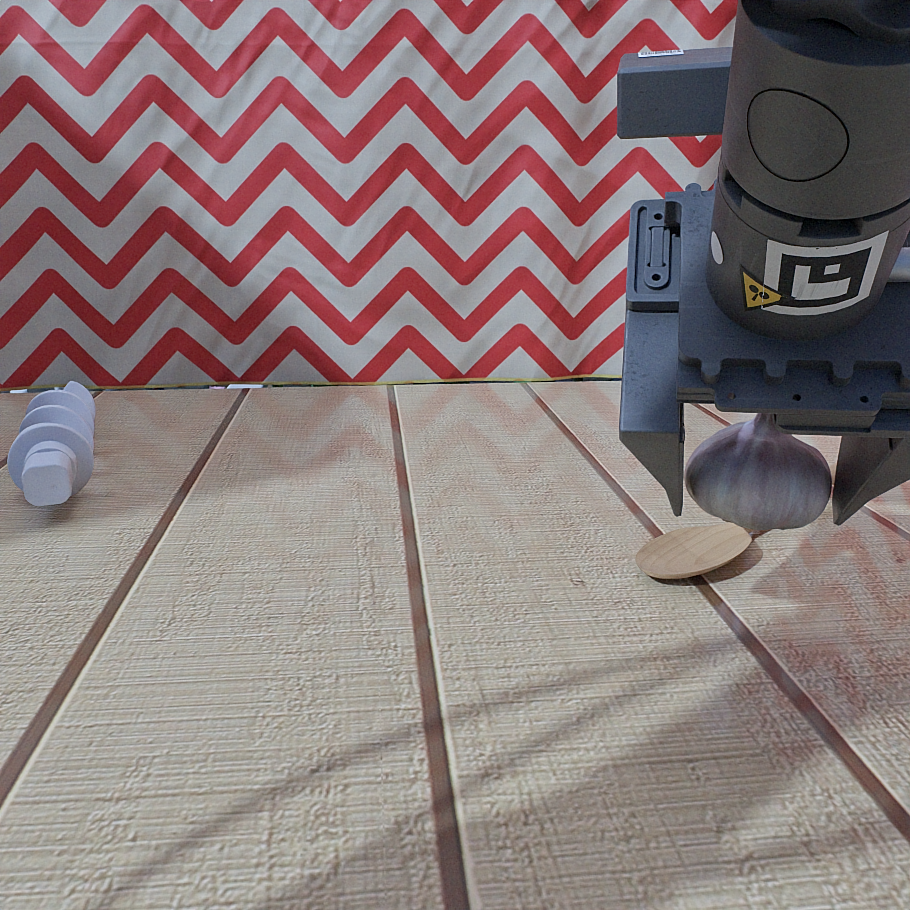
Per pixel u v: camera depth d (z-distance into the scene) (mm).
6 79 741
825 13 171
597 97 801
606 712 308
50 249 792
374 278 818
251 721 301
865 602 392
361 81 761
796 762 280
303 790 266
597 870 234
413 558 440
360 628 368
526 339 858
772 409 252
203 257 807
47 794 262
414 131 782
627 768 277
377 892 226
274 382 850
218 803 260
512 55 776
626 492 541
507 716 305
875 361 247
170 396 798
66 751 283
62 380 833
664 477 307
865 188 195
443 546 455
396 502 521
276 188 791
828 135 183
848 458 309
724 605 390
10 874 230
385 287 822
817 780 271
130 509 507
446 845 243
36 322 812
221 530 475
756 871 233
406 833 248
